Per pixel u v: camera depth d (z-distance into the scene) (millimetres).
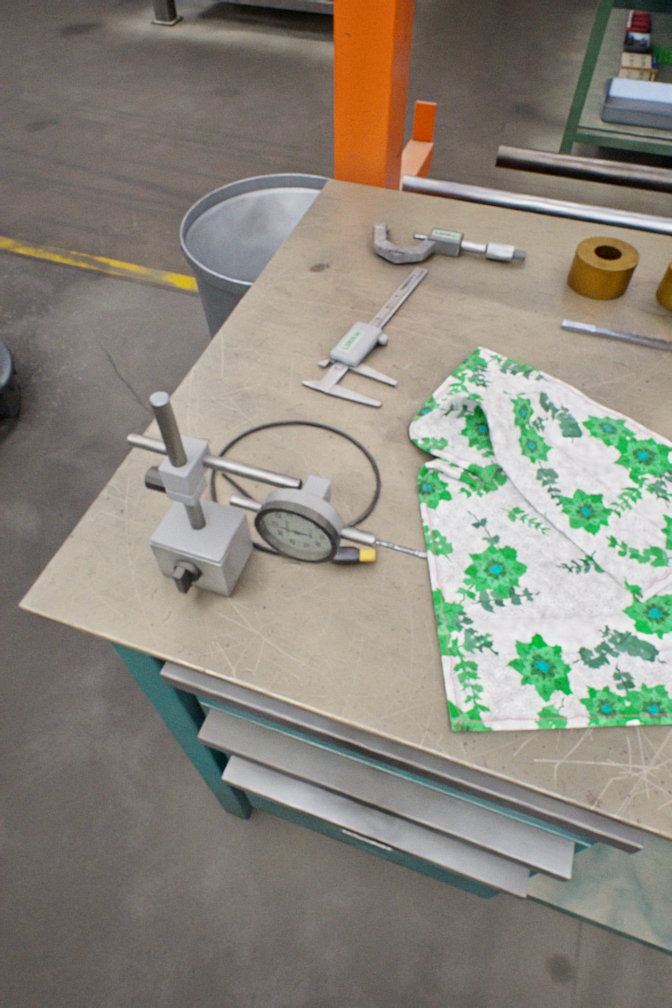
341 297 758
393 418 636
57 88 3354
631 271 730
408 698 464
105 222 2554
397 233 843
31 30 3875
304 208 1650
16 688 1392
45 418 1891
